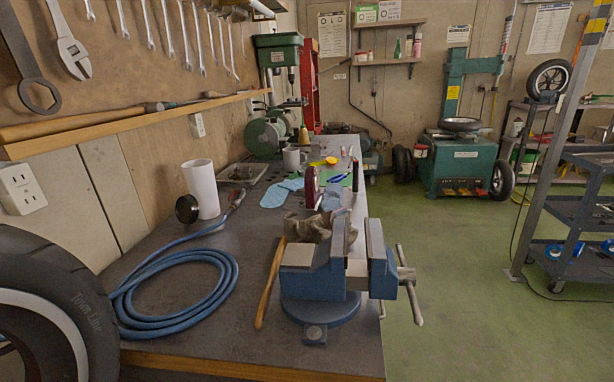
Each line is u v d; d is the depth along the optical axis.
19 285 0.273
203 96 1.034
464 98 2.976
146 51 0.745
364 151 3.003
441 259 1.879
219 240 0.732
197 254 0.667
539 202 1.464
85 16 0.574
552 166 1.378
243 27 1.411
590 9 2.521
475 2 2.621
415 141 3.245
